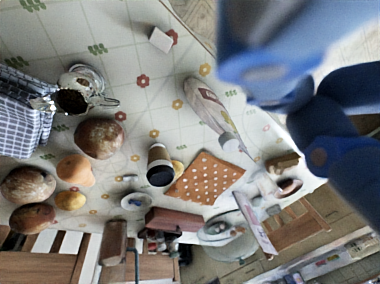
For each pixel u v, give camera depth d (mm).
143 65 318
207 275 2212
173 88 359
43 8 244
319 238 1532
